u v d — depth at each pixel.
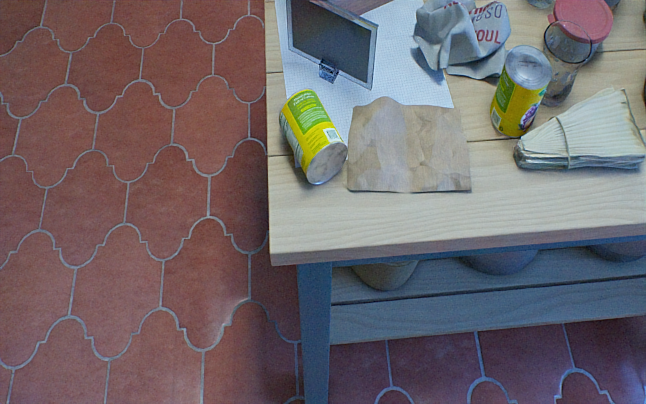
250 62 2.167
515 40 1.069
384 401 1.612
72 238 1.823
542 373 1.654
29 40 2.197
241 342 1.681
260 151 1.985
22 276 1.762
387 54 1.047
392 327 1.466
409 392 1.623
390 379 1.642
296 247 0.869
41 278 1.760
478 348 1.688
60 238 1.822
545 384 1.640
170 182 1.923
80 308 1.719
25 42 2.192
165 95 2.089
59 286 1.749
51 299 1.730
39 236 1.824
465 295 1.509
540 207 0.908
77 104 2.064
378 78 1.021
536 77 0.894
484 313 1.487
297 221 0.889
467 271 1.540
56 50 2.177
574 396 1.627
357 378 1.639
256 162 1.965
